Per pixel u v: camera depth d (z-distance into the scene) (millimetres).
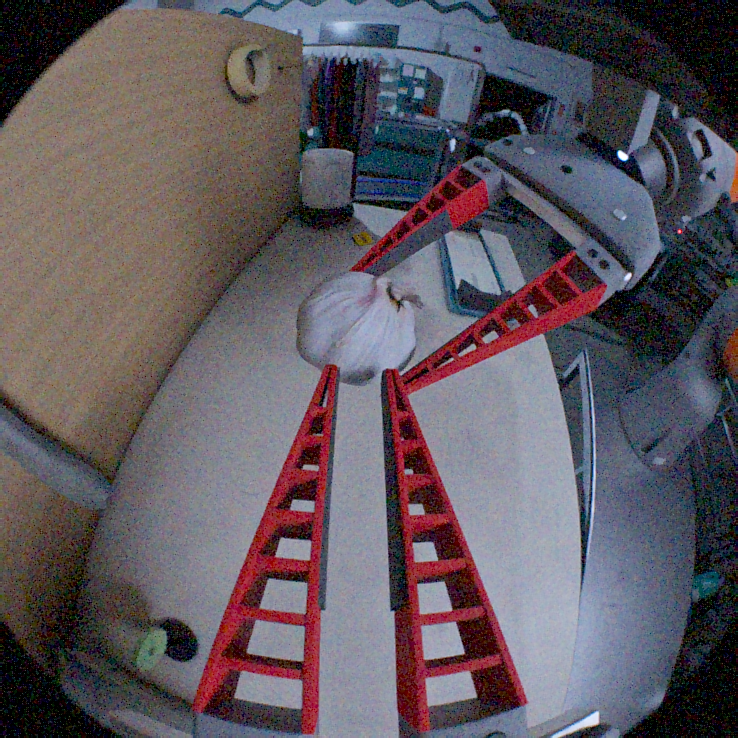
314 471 63
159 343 357
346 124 1631
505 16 54
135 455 303
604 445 486
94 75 84
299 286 529
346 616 234
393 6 2401
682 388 377
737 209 148
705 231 2231
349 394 399
